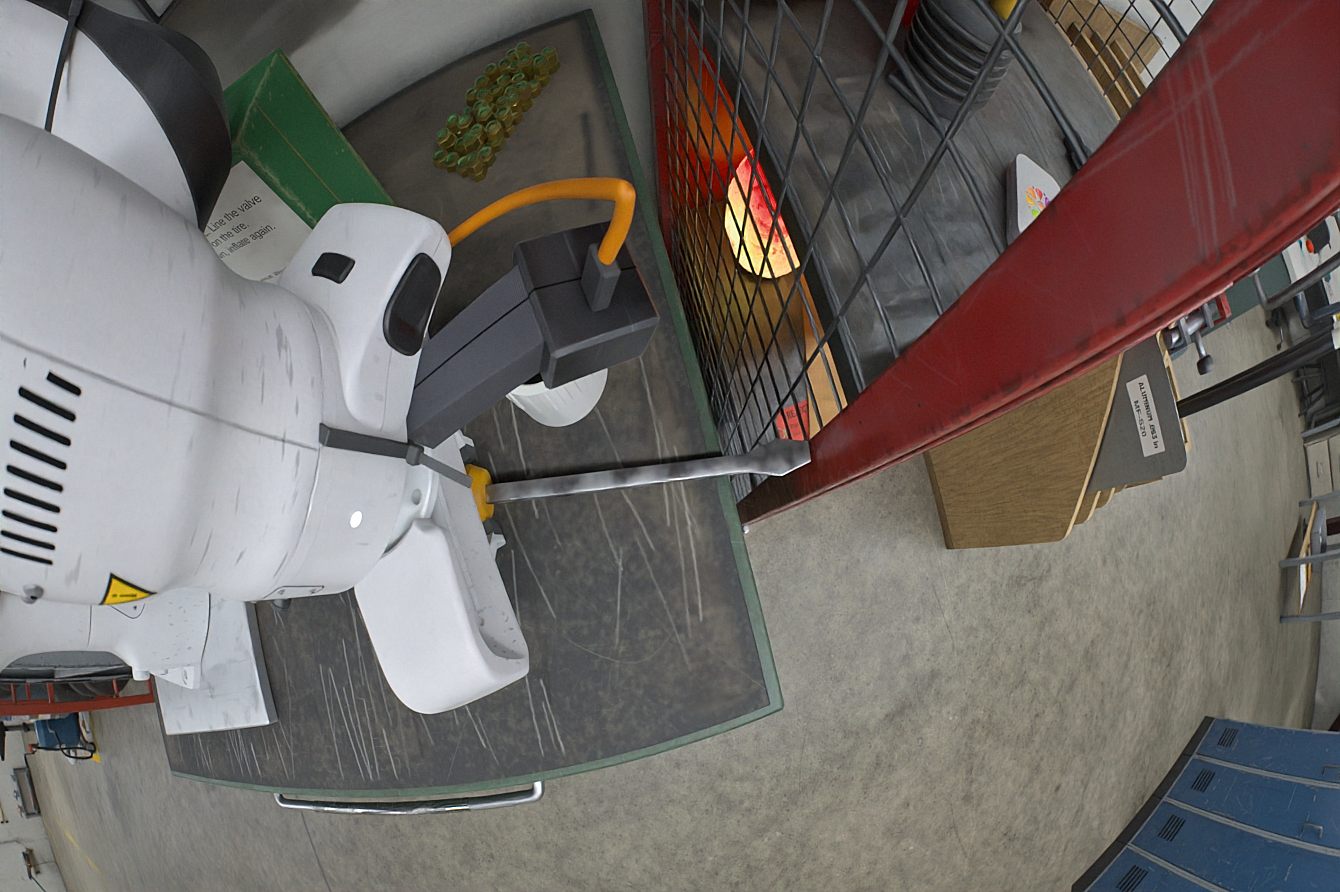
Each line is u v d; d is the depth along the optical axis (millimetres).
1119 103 373
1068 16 381
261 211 197
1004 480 870
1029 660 1105
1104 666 1070
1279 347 1188
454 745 272
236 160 154
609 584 288
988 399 111
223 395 69
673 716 273
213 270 66
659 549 291
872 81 135
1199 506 1126
